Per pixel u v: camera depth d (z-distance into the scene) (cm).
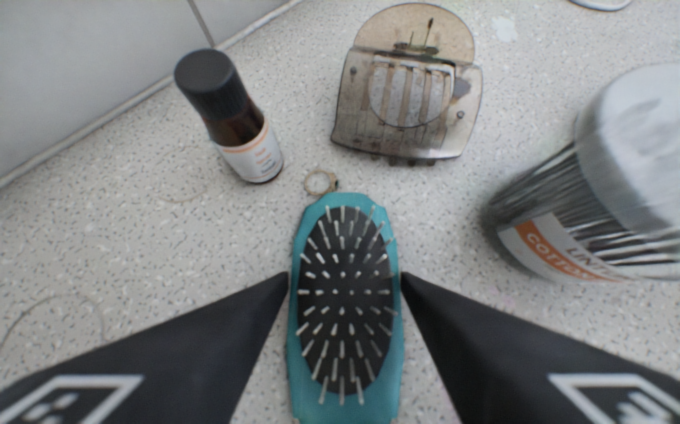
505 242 13.8
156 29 17.1
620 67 20.7
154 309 14.0
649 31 22.2
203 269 14.8
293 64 20.5
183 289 14.4
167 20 17.2
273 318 10.6
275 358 13.2
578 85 20.0
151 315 13.9
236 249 15.2
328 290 12.4
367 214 14.6
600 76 20.3
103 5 14.5
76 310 14.0
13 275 14.6
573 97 19.5
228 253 15.1
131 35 16.3
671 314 14.1
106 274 14.7
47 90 15.2
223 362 6.2
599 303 14.3
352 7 23.0
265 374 13.0
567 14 22.9
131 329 13.7
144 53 17.5
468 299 9.2
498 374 5.2
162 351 6.0
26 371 12.9
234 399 6.8
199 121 18.5
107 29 15.3
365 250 13.2
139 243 15.3
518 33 22.0
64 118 16.7
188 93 9.5
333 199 15.1
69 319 13.8
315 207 14.8
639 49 21.4
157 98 19.2
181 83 9.5
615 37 21.9
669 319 14.0
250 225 15.7
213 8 18.8
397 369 12.0
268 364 13.1
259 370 13.0
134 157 17.4
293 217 15.9
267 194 16.5
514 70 20.5
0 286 14.4
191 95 9.6
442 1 23.4
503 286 14.6
